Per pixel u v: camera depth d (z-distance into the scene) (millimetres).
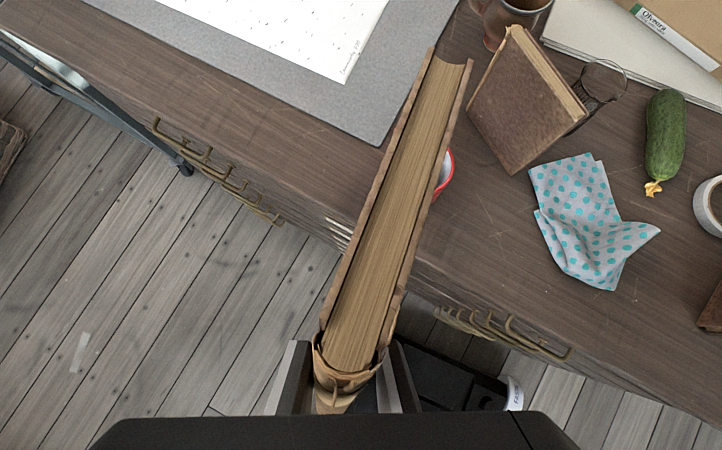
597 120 622
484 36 639
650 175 594
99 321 1415
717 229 576
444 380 1223
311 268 1466
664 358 559
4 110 1548
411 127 138
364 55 626
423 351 1238
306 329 1426
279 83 614
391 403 106
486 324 755
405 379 119
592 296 573
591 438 1383
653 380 554
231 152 599
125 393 1374
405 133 136
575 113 422
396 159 130
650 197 601
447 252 579
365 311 104
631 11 643
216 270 1456
